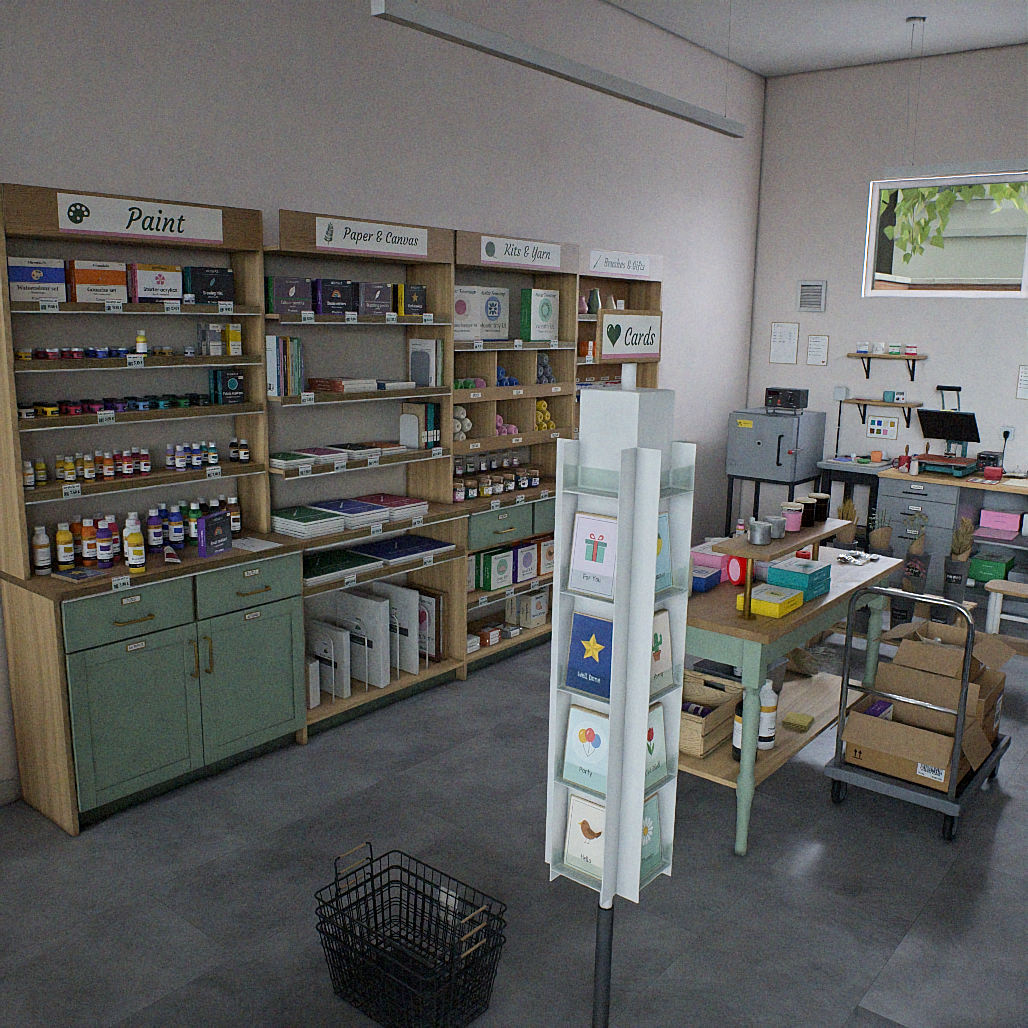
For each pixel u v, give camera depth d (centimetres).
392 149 440.6
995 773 374.3
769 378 743.2
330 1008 244.2
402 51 436.7
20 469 310.8
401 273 454.7
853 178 681.2
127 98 340.8
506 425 498.6
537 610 522.9
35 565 322.9
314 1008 244.0
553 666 198.4
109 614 319.0
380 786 362.6
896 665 360.6
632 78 579.0
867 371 694.2
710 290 688.7
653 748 194.3
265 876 302.0
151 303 345.9
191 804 345.4
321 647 425.2
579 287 565.2
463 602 463.4
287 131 395.3
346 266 428.5
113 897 288.4
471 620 530.7
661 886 301.3
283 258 401.9
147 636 330.8
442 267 442.0
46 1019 236.5
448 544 455.3
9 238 315.8
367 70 422.8
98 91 332.3
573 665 191.2
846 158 682.2
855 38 604.9
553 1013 244.3
